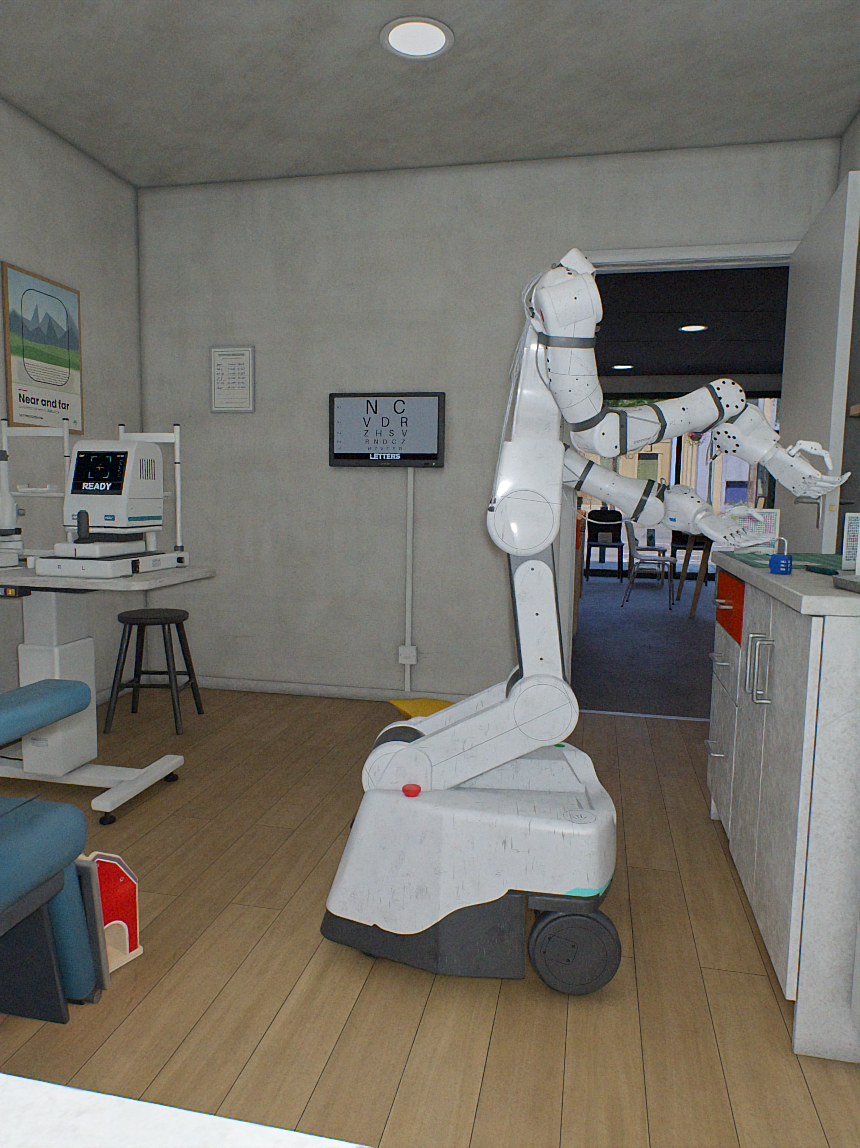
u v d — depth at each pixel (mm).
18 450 3138
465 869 1587
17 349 3091
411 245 3605
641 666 4735
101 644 3719
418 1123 1278
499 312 3552
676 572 9761
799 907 1424
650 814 2534
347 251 3671
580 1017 1544
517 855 1568
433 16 2425
